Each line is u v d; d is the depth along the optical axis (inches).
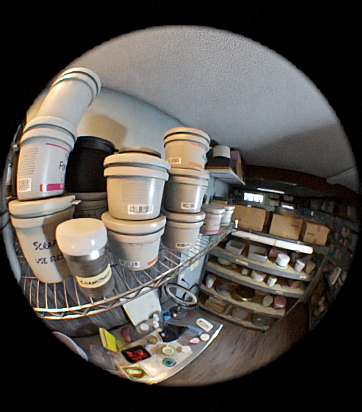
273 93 6.60
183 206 10.72
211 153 39.78
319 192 45.58
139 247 7.01
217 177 43.60
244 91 9.54
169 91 13.03
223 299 43.54
